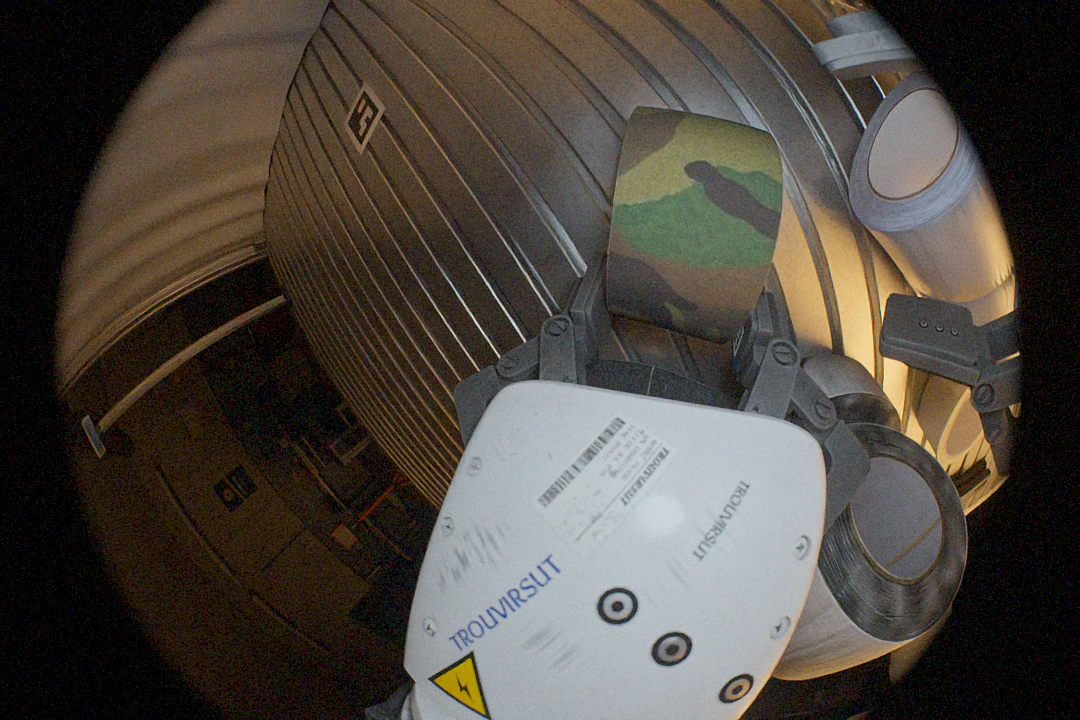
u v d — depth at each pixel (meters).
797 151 0.089
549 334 0.103
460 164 0.202
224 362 2.245
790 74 0.061
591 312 0.100
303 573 2.259
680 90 0.104
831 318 0.129
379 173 0.227
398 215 0.243
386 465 3.493
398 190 0.238
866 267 0.097
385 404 0.471
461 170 0.199
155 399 1.313
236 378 2.469
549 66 0.124
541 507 0.057
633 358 0.221
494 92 0.147
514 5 0.098
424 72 0.152
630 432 0.062
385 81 0.166
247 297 2.785
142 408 1.087
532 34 0.119
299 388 2.856
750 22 0.051
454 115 0.168
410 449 0.531
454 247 0.233
